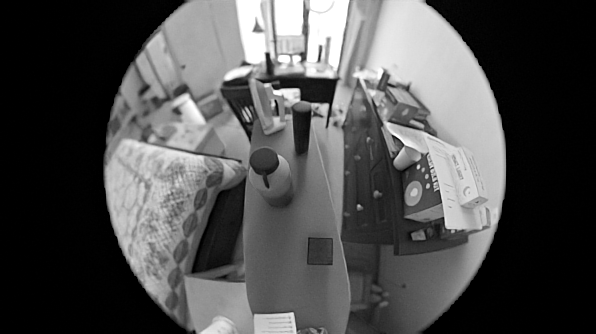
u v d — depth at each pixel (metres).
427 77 0.644
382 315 0.581
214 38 1.345
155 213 0.380
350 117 1.362
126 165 0.487
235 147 1.602
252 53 1.832
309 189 0.517
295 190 0.513
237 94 0.755
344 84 2.658
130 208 0.346
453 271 0.279
